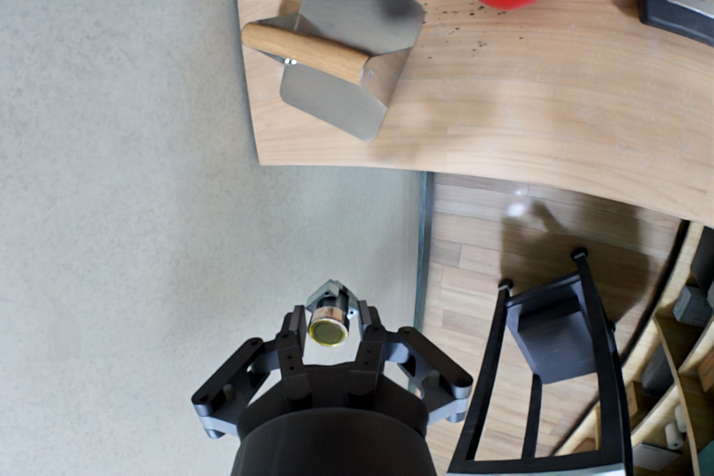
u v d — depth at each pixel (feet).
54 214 0.633
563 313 2.764
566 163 0.680
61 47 0.478
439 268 4.465
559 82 0.584
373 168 2.345
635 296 2.955
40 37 0.407
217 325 1.319
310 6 0.788
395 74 0.764
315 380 0.444
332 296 0.684
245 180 1.281
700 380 1.656
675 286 2.297
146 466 1.036
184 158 0.991
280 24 0.797
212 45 0.922
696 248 1.980
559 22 0.496
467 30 0.633
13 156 0.477
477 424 2.148
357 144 0.997
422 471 0.243
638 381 3.014
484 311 4.397
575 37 0.495
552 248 3.389
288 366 0.448
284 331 0.567
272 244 1.538
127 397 0.948
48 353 0.666
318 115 1.006
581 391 4.029
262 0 0.847
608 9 0.400
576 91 0.570
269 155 1.224
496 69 0.655
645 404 2.702
